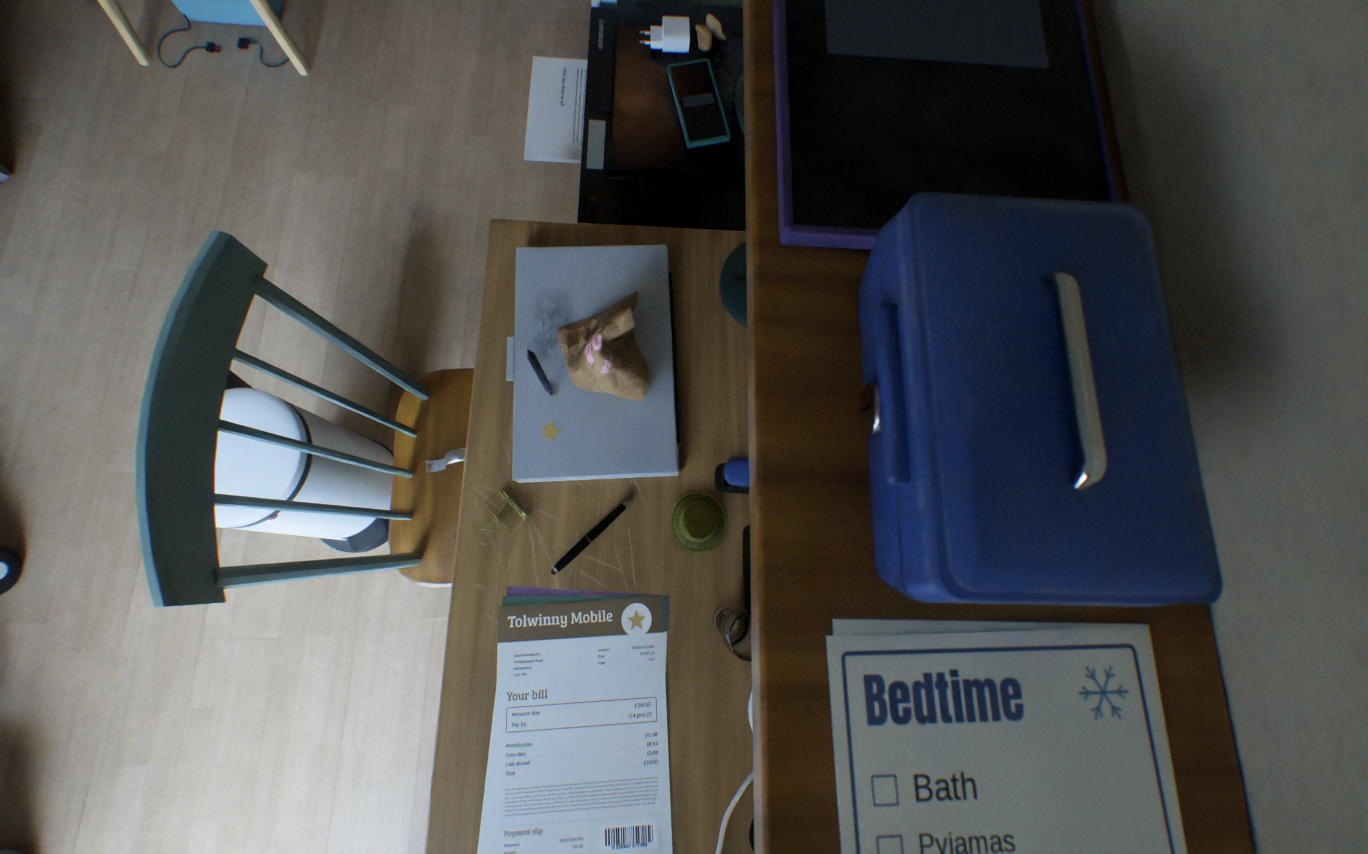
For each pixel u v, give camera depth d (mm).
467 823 607
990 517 174
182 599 535
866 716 221
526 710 634
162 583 524
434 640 1344
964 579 172
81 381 1436
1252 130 230
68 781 1236
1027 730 223
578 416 695
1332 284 201
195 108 1633
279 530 1091
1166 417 185
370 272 1548
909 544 193
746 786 625
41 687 1274
